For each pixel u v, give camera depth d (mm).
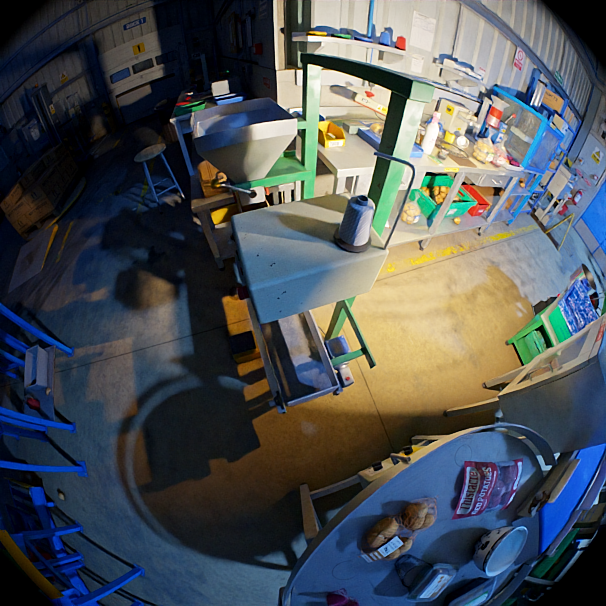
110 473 943
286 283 494
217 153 598
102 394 1211
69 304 1561
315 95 619
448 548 301
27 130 1741
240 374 1331
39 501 528
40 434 917
